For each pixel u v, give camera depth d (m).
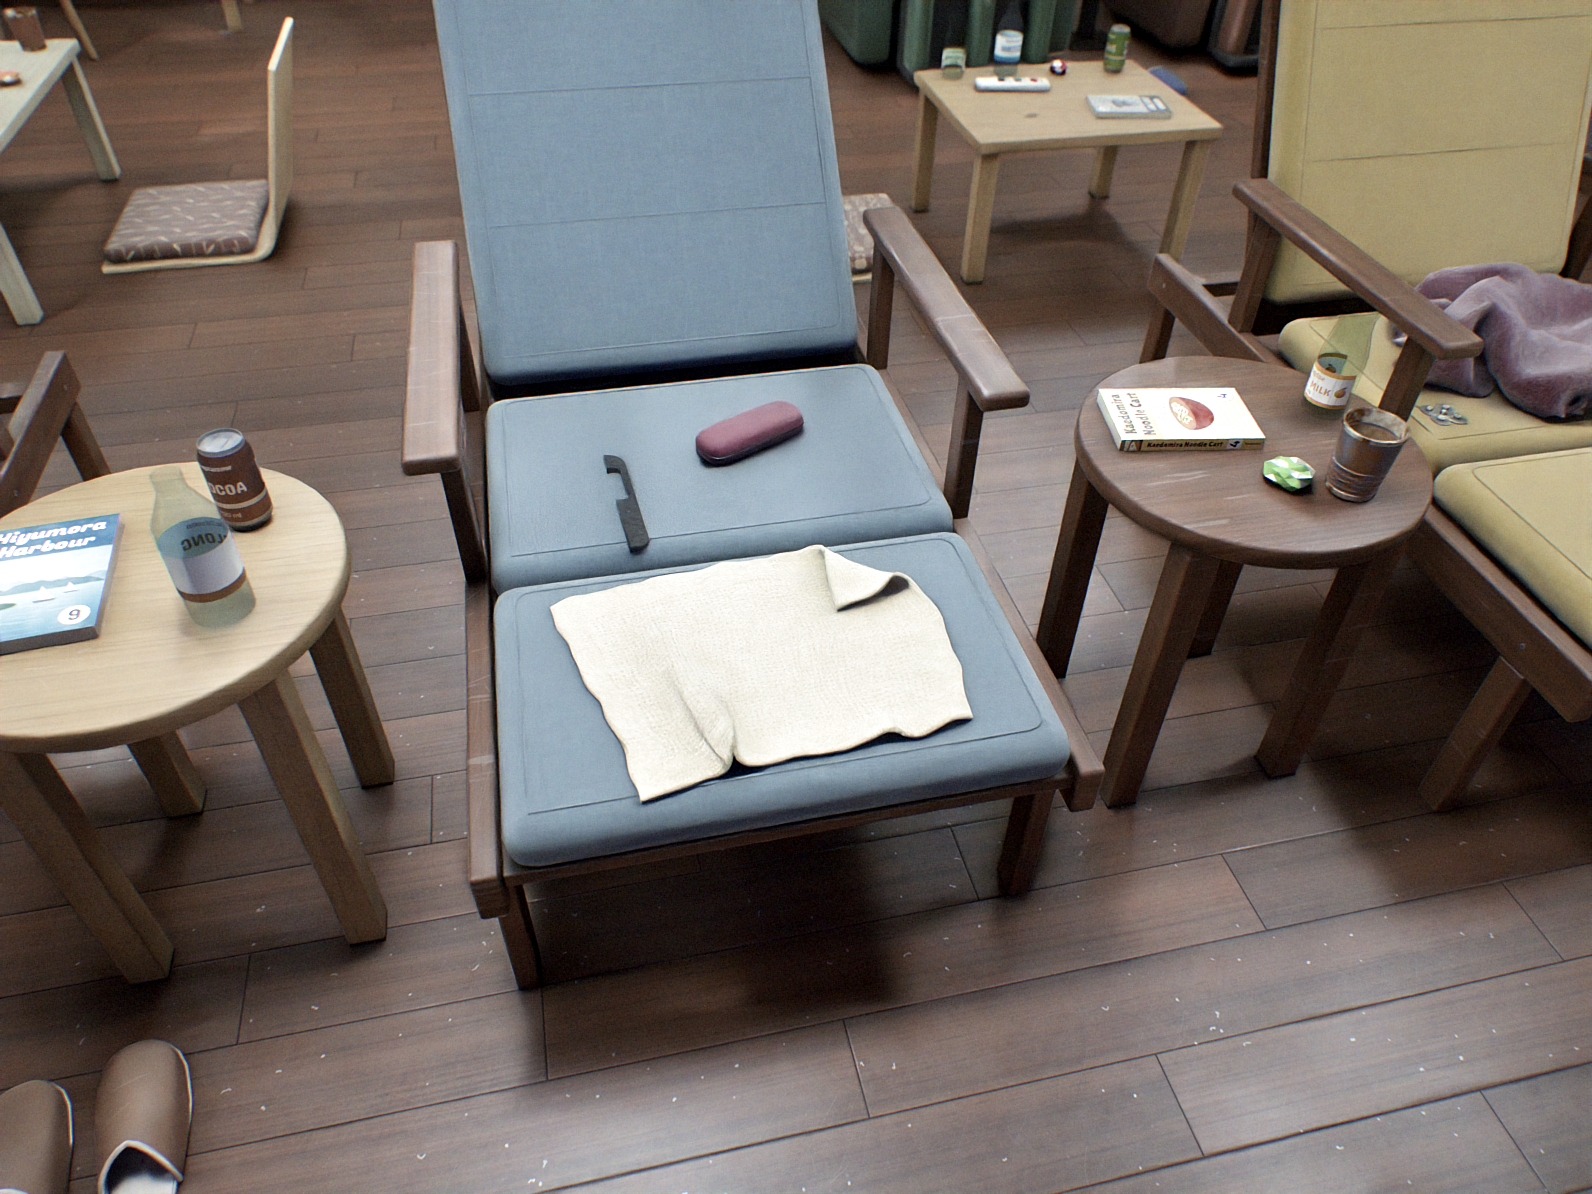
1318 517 1.273
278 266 2.759
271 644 1.089
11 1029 1.316
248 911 1.437
